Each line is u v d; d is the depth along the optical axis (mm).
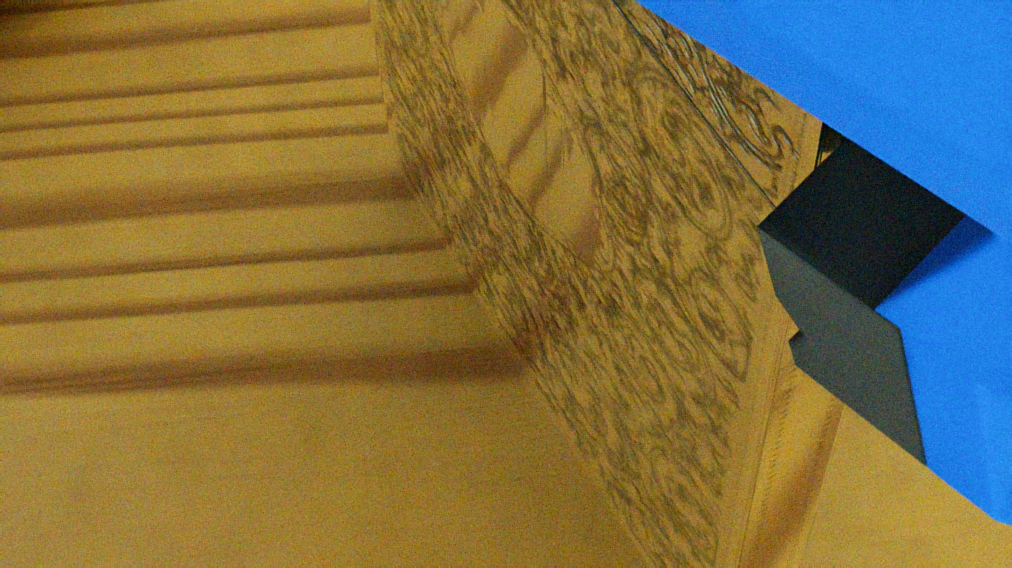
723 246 124
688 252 130
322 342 197
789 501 152
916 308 87
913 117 53
